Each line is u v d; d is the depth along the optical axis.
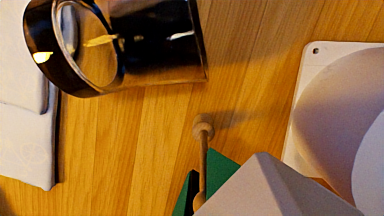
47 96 0.168
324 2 0.144
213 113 0.176
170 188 0.203
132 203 0.213
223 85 0.167
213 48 0.159
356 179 0.103
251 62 0.160
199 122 0.153
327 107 0.126
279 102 0.169
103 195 0.212
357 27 0.147
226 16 0.151
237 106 0.172
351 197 0.108
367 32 0.148
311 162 0.150
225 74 0.165
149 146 0.190
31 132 0.180
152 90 0.173
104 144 0.193
